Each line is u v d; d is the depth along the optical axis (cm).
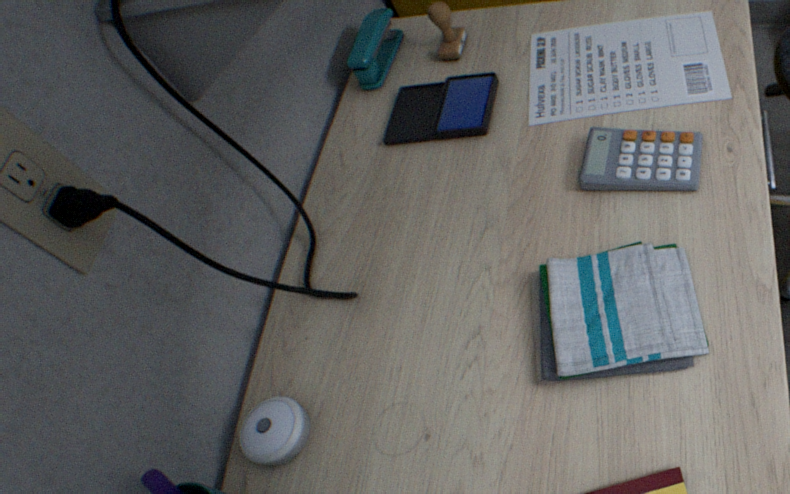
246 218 65.1
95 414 45.8
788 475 58.8
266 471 58.5
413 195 72.8
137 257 50.4
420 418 61.0
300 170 75.0
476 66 82.5
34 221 40.2
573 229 70.4
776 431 60.6
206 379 58.8
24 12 38.7
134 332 50.0
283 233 71.8
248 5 47.8
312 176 77.6
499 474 58.7
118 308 48.4
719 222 70.7
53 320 42.3
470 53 83.7
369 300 66.7
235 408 62.9
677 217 71.0
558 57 82.7
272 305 66.6
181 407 55.3
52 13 41.0
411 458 59.3
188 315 56.6
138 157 50.2
